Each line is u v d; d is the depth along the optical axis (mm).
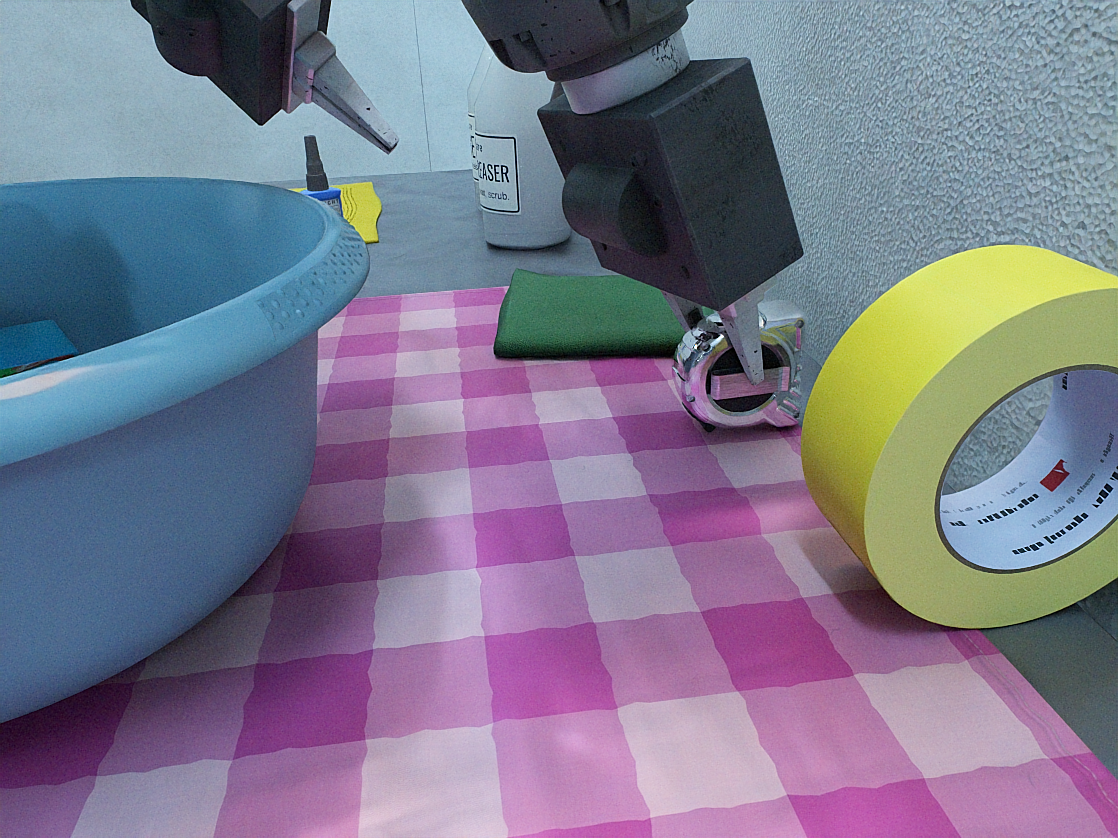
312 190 728
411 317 618
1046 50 341
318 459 430
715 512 367
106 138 2316
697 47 785
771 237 347
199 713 278
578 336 539
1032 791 241
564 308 590
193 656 303
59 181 417
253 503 287
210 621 320
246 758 261
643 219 348
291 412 300
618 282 638
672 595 325
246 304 239
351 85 408
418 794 247
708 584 330
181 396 214
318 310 261
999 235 381
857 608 314
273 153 2398
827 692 278
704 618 312
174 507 252
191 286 424
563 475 408
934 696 274
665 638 303
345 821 240
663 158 314
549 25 300
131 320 435
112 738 270
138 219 421
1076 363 254
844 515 284
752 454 420
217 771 257
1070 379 306
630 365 525
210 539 271
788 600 320
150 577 255
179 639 311
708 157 321
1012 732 260
